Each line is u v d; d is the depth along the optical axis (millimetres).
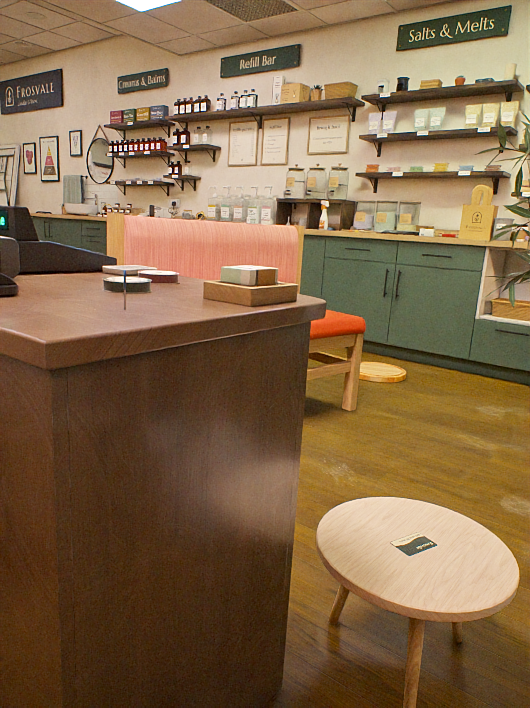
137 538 670
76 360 537
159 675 756
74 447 569
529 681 1128
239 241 2608
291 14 4212
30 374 554
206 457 748
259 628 958
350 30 4303
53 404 539
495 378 3599
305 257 4298
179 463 706
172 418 679
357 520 1182
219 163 5327
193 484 737
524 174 3704
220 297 834
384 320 3964
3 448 616
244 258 2651
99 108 6298
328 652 1174
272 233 2755
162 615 736
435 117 3887
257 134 4980
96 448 592
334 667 1134
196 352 691
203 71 5274
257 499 873
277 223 4743
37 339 516
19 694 694
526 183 3505
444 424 2652
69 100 6615
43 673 642
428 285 3723
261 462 861
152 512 682
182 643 785
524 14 3561
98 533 618
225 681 900
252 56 4862
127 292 866
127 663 698
